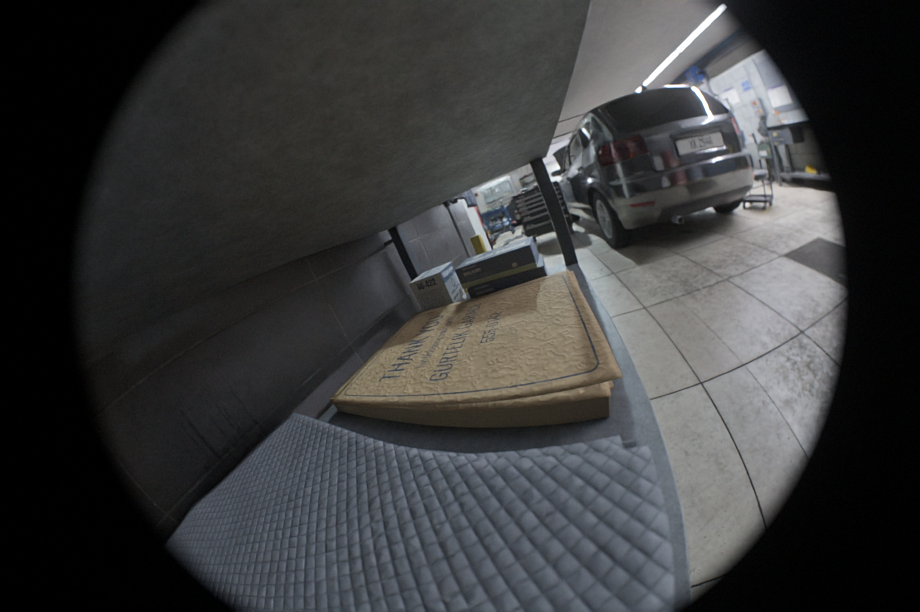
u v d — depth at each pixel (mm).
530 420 205
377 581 54
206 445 182
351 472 144
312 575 52
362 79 85
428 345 430
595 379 187
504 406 212
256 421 288
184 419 166
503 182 7700
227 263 203
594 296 394
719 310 619
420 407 263
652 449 117
